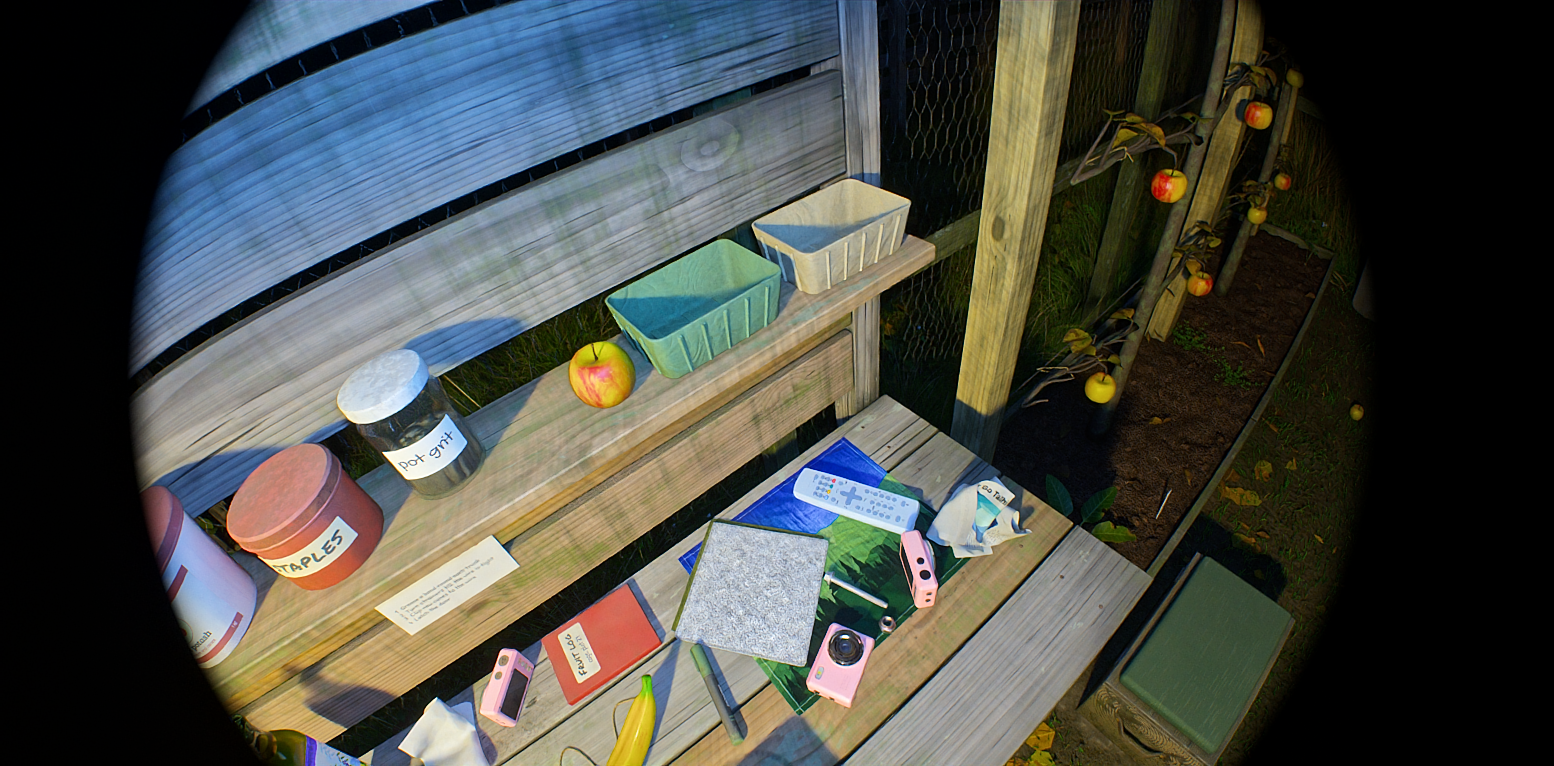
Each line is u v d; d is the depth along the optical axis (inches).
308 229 14.47
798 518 32.41
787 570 29.82
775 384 31.16
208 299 13.46
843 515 31.79
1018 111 27.28
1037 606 26.41
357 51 219.81
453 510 16.93
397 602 22.40
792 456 45.87
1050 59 24.77
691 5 18.09
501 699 24.78
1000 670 24.52
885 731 23.46
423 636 24.27
